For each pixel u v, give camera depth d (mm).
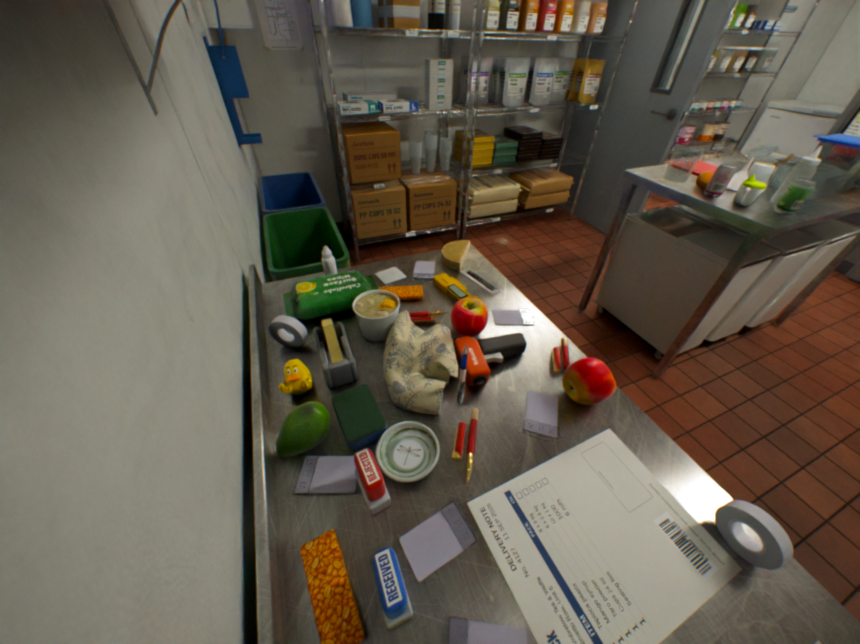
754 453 1504
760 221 1239
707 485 501
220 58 1286
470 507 468
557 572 414
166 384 315
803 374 1870
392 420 569
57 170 241
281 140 2336
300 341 669
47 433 178
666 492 491
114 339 255
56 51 279
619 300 2004
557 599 395
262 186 1732
